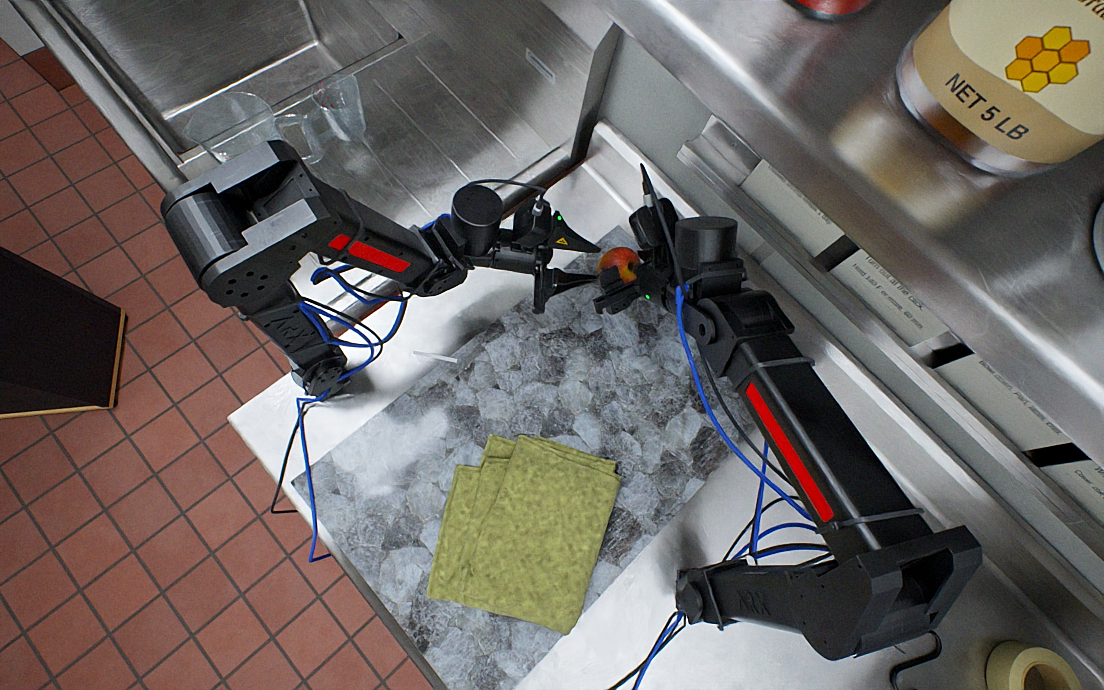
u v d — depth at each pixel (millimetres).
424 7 933
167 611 1361
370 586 656
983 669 720
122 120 797
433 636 648
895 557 308
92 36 987
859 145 265
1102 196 275
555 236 682
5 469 1417
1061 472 575
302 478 686
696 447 768
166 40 1081
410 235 559
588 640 669
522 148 902
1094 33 201
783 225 650
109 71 850
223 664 1340
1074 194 273
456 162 876
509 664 648
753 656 688
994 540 729
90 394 1398
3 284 1169
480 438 732
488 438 729
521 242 594
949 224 256
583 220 869
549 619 638
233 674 1336
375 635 1404
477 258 629
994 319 250
